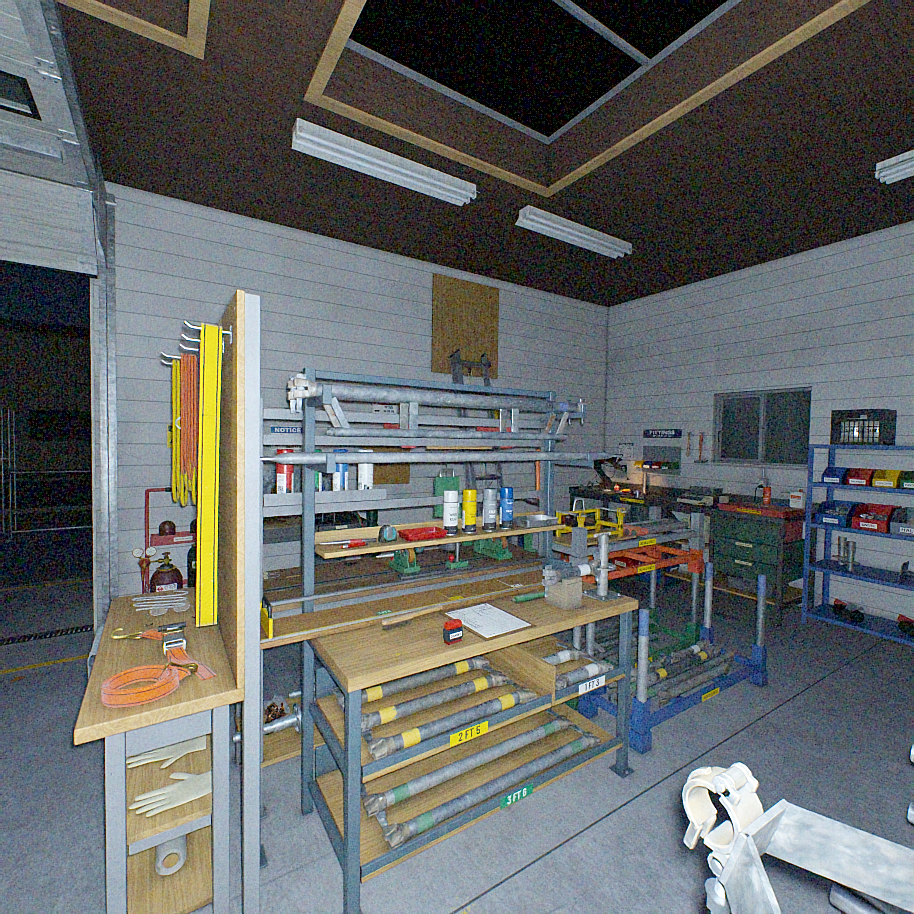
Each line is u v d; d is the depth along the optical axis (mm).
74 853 1676
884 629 3593
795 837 458
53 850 1687
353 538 1956
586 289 5479
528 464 5537
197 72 2296
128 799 1342
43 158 2591
